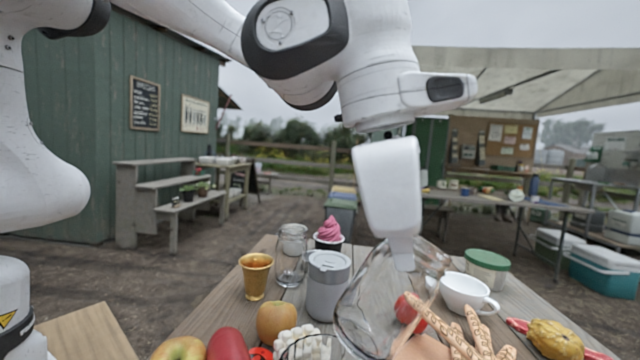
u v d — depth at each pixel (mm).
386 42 238
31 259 2148
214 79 4152
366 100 241
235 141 5802
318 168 9417
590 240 3900
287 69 247
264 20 239
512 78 3924
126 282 1901
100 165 2368
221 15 357
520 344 480
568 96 4118
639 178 3651
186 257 2359
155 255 2349
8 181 371
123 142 2587
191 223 3276
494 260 675
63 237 2431
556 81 3895
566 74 3746
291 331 388
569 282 2472
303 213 4180
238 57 373
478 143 4742
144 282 1918
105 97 2360
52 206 411
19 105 382
